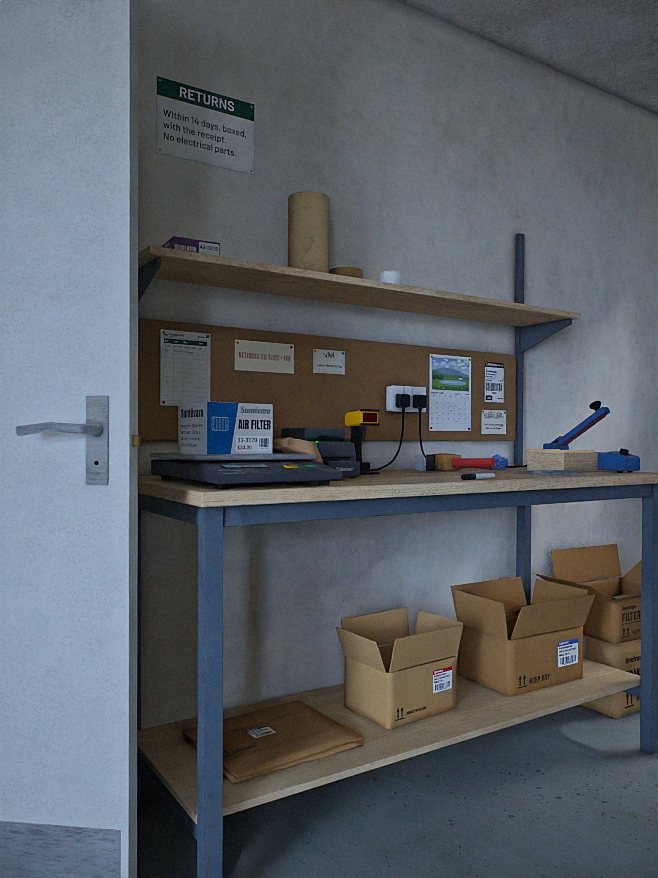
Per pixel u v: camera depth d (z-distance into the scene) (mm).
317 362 2199
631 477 2101
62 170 1254
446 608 2532
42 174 1259
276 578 2150
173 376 1944
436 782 2041
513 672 2111
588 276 2945
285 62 2146
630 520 3124
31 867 1274
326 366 2218
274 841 1738
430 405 2455
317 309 2219
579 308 2916
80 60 1248
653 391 3207
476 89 2582
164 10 1937
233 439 1628
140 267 1781
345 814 1865
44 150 1258
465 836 1764
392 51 2369
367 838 1753
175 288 1964
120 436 1245
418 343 2446
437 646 1948
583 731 2402
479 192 2597
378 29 2336
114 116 1241
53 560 1264
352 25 2279
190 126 1981
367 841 1740
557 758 2198
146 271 1740
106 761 1255
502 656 2131
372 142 2328
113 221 1243
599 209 2980
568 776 2081
